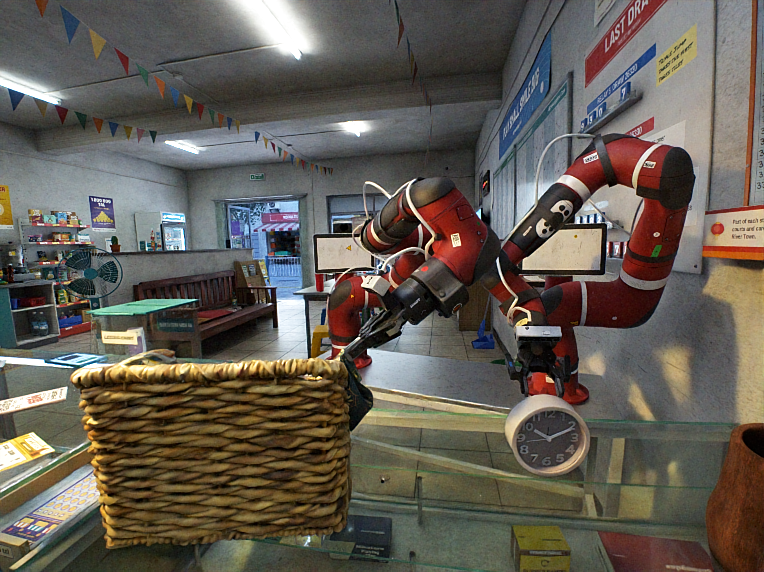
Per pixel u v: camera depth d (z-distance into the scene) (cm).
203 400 41.6
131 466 41.9
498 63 327.6
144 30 256.4
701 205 80.5
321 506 43.9
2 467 43.2
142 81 336.6
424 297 60.7
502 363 257.5
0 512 38.4
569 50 163.8
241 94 379.2
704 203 79.5
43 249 458.8
